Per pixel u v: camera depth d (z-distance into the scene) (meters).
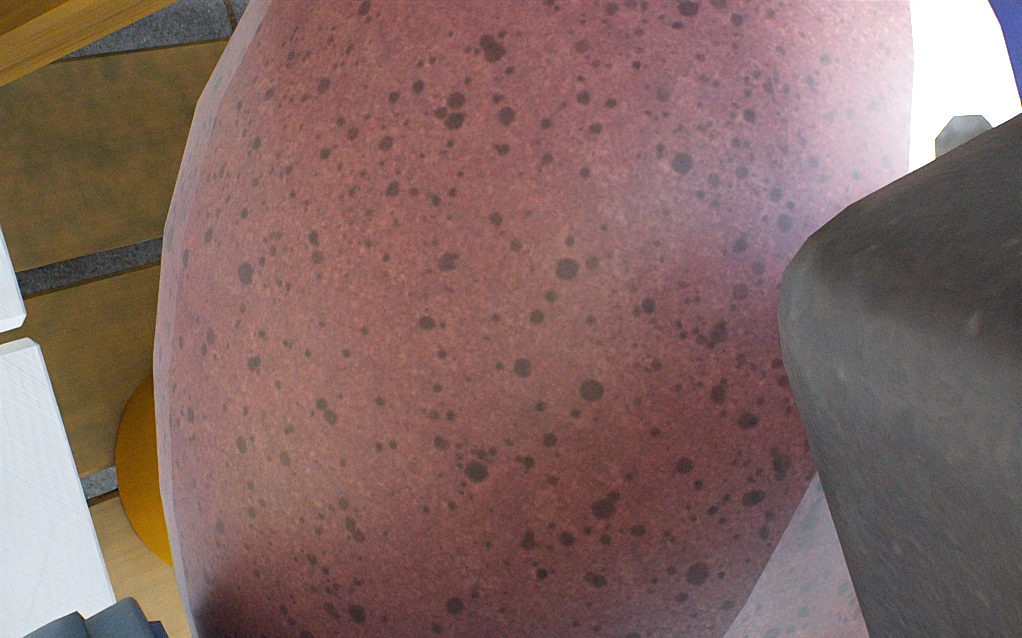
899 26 0.095
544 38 0.090
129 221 0.852
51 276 1.018
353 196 0.093
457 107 0.091
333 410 0.093
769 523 0.093
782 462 0.092
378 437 0.092
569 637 0.094
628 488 0.091
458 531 0.092
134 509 0.811
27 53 0.534
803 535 0.095
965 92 0.097
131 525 0.821
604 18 0.091
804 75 0.091
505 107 0.090
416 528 0.093
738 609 0.095
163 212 0.869
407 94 0.092
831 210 0.091
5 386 0.391
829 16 0.093
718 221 0.089
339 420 0.093
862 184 0.091
